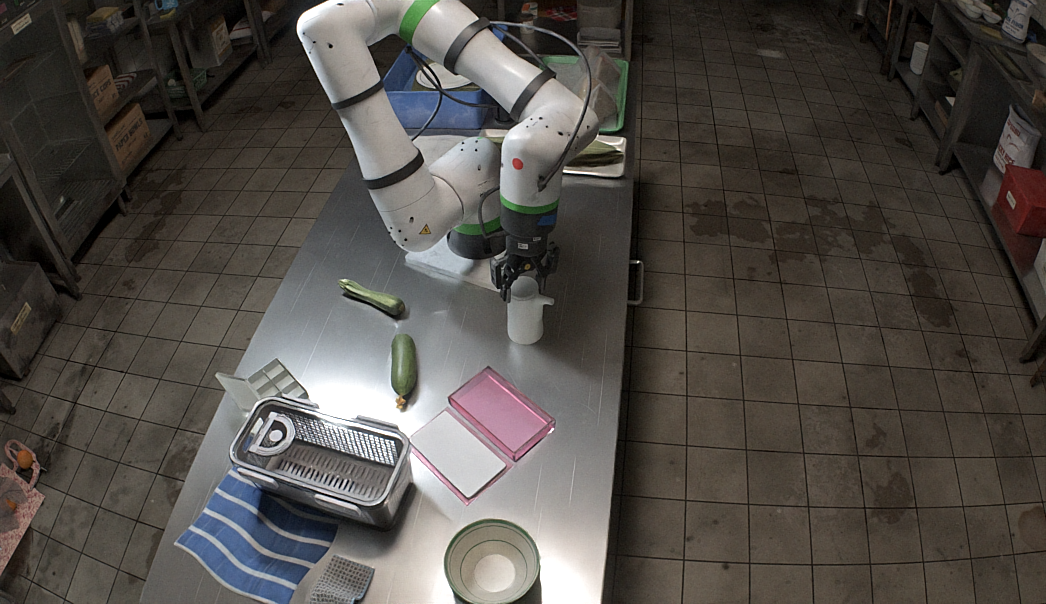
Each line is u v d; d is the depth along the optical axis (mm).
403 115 1875
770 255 2671
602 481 1108
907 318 2398
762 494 1933
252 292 2635
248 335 2469
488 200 1375
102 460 2059
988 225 2793
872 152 3214
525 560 959
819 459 2001
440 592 979
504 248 1488
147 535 1862
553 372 1274
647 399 2205
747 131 3340
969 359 2233
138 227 3011
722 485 1966
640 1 4672
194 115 3798
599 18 3637
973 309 2412
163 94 3331
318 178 3178
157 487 1993
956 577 1646
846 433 2060
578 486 1104
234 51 3992
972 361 2225
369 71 1095
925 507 1835
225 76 3724
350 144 3380
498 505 1084
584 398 1230
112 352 2426
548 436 1176
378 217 1625
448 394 1247
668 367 2294
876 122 3436
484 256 1471
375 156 1159
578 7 3679
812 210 2873
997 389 2122
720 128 3361
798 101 3578
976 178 2705
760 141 3273
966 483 1871
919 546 1744
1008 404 2068
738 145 3246
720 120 3418
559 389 1246
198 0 3213
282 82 3988
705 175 3068
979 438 1985
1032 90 2197
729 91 3648
